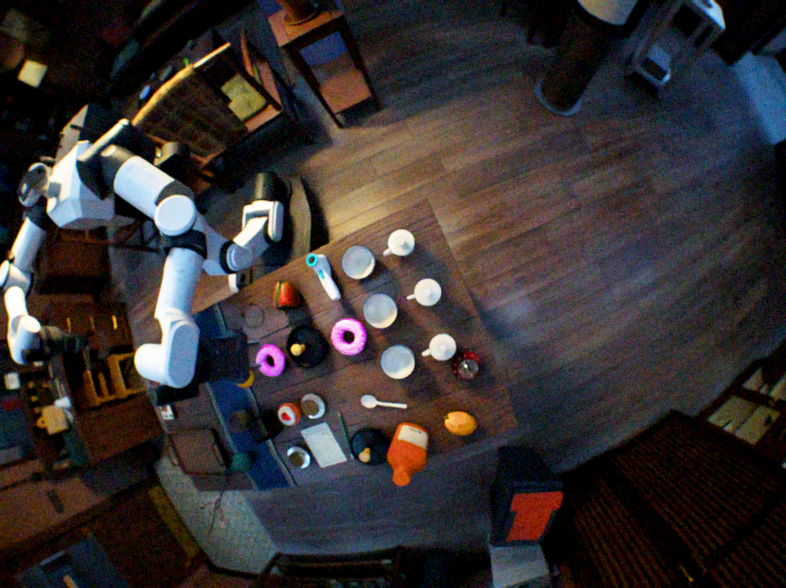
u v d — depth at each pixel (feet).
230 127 3.983
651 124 4.155
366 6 5.440
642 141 4.235
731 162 3.574
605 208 4.472
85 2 3.072
